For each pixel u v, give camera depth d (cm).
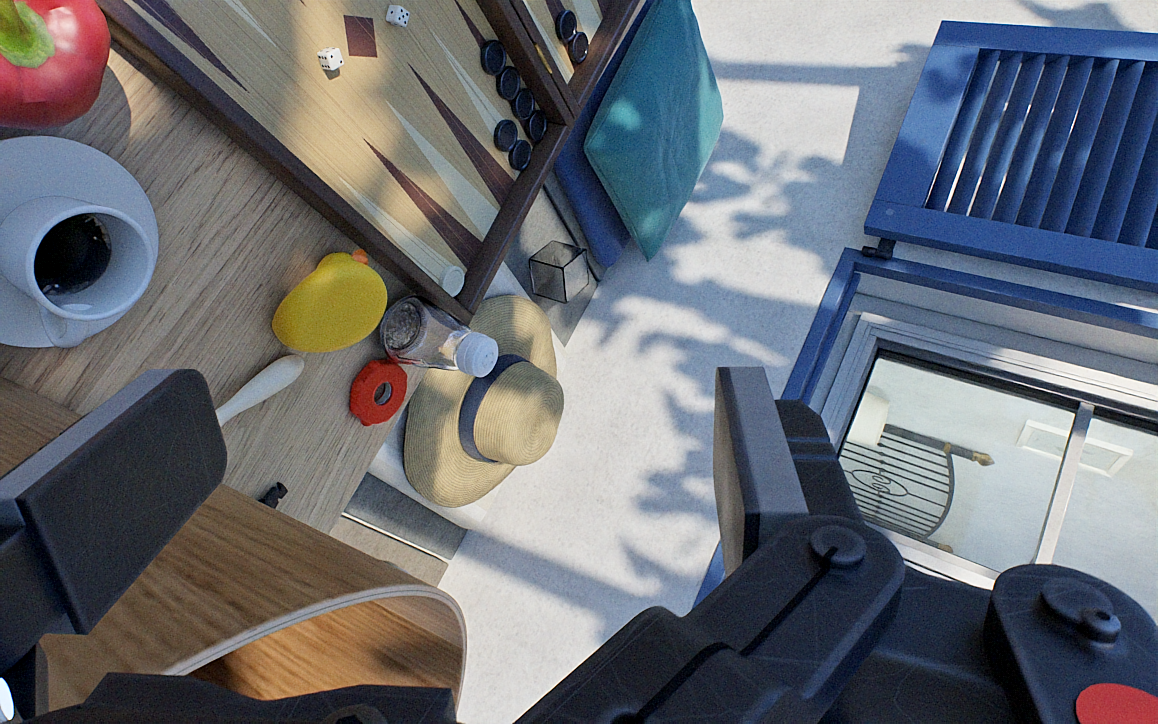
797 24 175.0
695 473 132.3
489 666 128.6
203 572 21.4
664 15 128.1
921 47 159.6
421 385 109.3
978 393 137.0
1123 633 6.0
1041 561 124.0
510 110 69.3
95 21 33.5
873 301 153.2
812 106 162.1
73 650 18.3
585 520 135.1
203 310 49.3
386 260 59.1
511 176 72.3
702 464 132.6
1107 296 122.8
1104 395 129.4
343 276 51.7
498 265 70.4
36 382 41.9
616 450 139.5
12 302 39.1
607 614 125.9
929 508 130.7
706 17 186.6
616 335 151.5
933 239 130.7
